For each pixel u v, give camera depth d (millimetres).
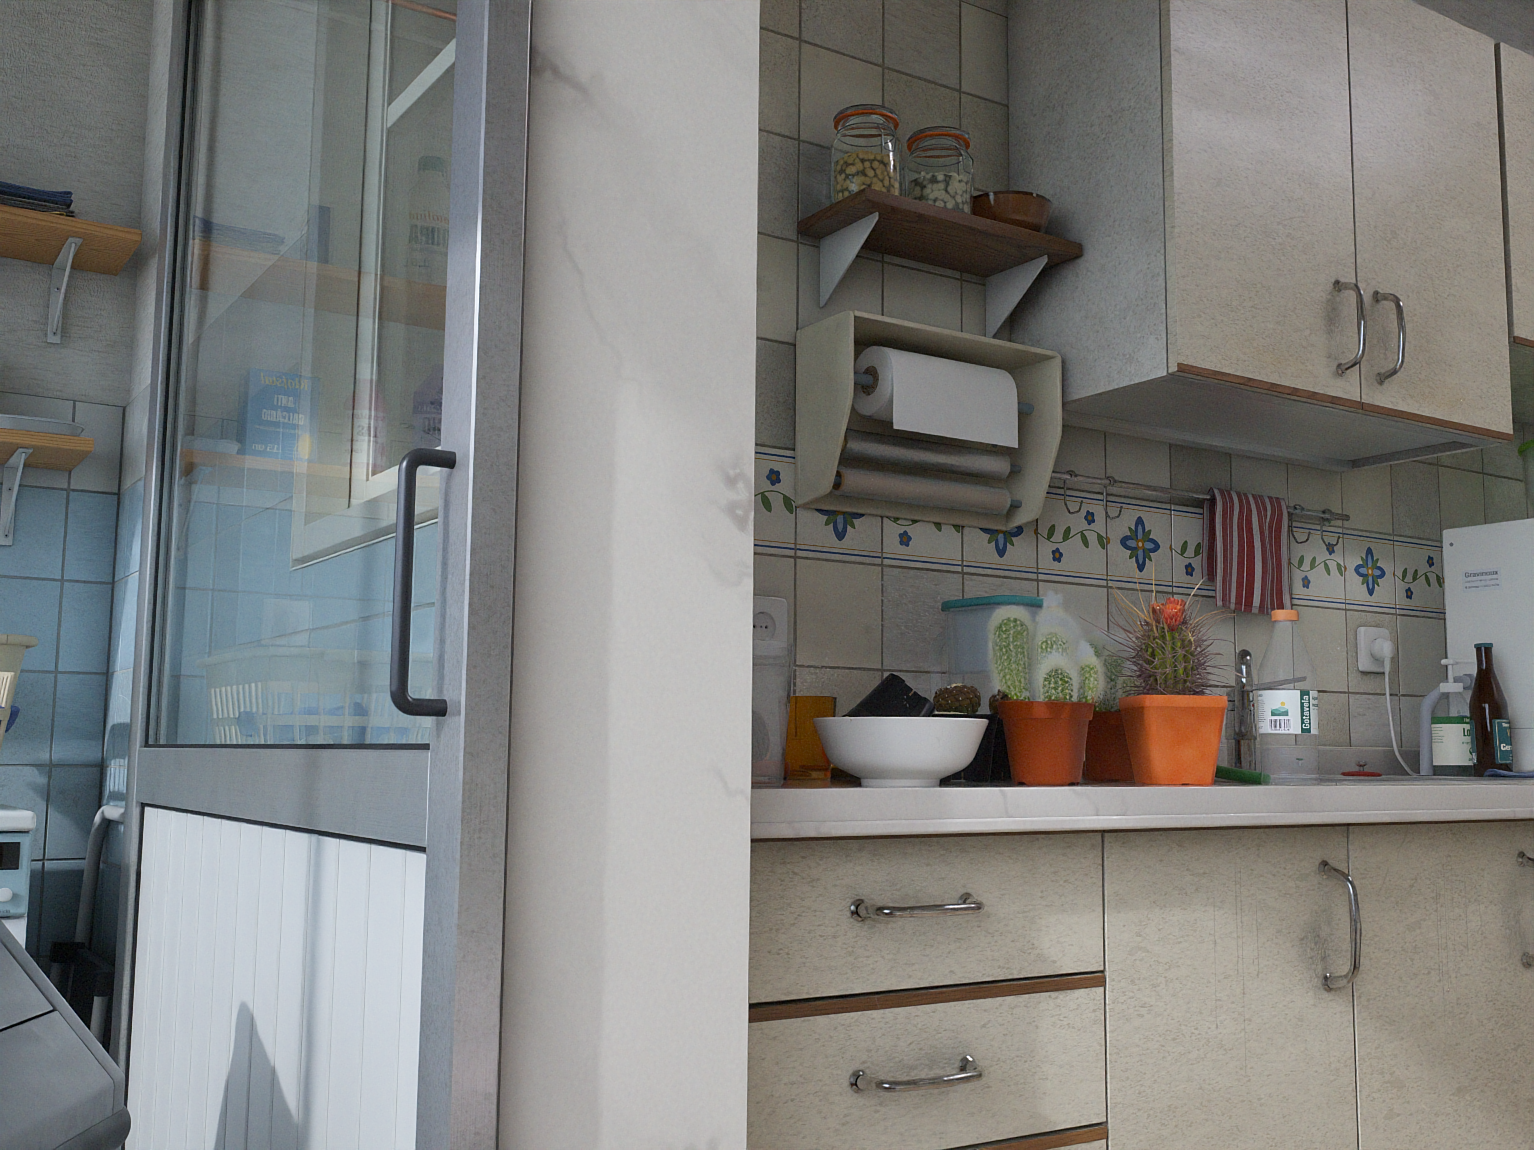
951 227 2109
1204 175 2126
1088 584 2395
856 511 2140
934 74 2316
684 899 1165
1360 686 2746
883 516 2175
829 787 1378
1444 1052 1842
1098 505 2423
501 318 1100
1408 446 2597
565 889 1112
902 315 2237
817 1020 1352
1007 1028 1471
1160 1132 1569
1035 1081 1484
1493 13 3218
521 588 1115
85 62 2572
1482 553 2701
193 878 1726
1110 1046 1542
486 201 1102
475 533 1073
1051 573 2352
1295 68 2263
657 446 1190
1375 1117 1760
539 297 1146
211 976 1627
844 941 1376
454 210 1141
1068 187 2263
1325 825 1758
